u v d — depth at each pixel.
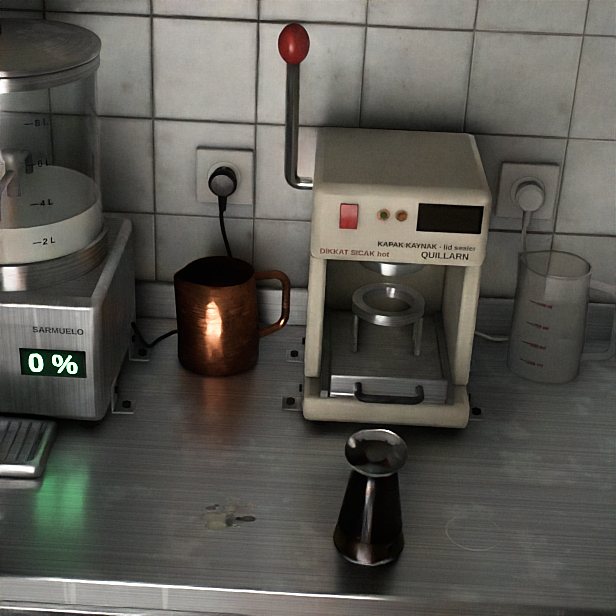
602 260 1.753
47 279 1.467
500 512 1.408
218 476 1.454
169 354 1.717
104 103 1.679
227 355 1.650
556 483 1.464
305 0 1.598
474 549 1.345
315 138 1.688
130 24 1.625
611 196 1.705
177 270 1.796
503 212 1.710
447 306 1.667
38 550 1.319
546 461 1.506
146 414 1.573
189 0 1.606
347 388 1.516
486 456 1.512
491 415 1.599
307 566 1.310
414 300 1.607
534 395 1.649
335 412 1.538
